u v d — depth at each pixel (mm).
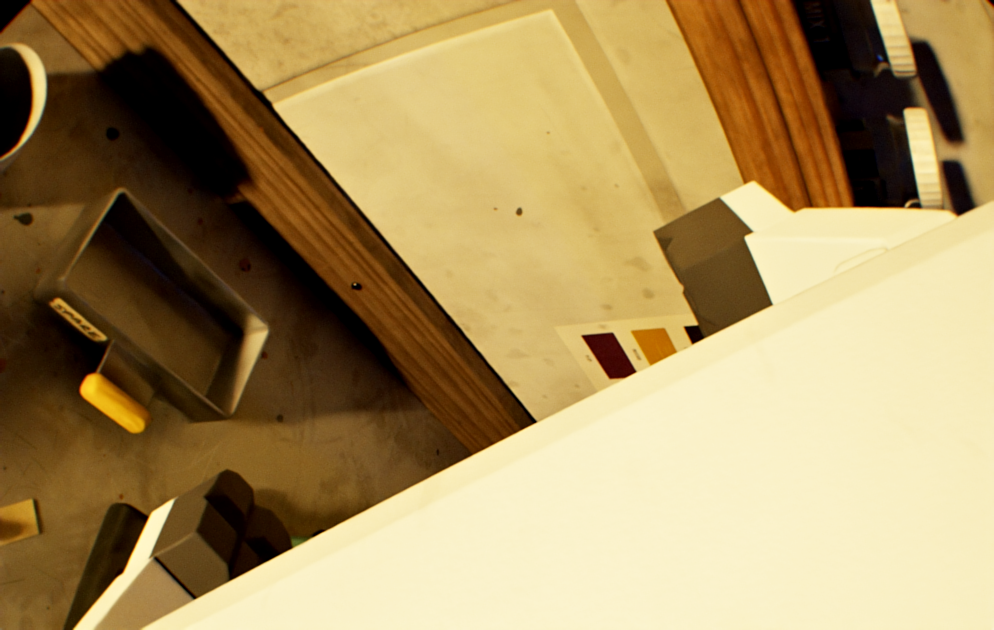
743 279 87
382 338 627
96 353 433
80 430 426
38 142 379
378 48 402
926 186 273
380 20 381
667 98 391
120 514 422
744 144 231
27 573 395
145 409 428
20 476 391
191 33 390
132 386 425
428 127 449
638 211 473
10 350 382
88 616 102
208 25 396
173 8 374
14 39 334
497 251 539
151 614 104
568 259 529
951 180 375
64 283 372
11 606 384
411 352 636
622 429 52
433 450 719
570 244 515
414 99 431
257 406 545
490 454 60
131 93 425
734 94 214
